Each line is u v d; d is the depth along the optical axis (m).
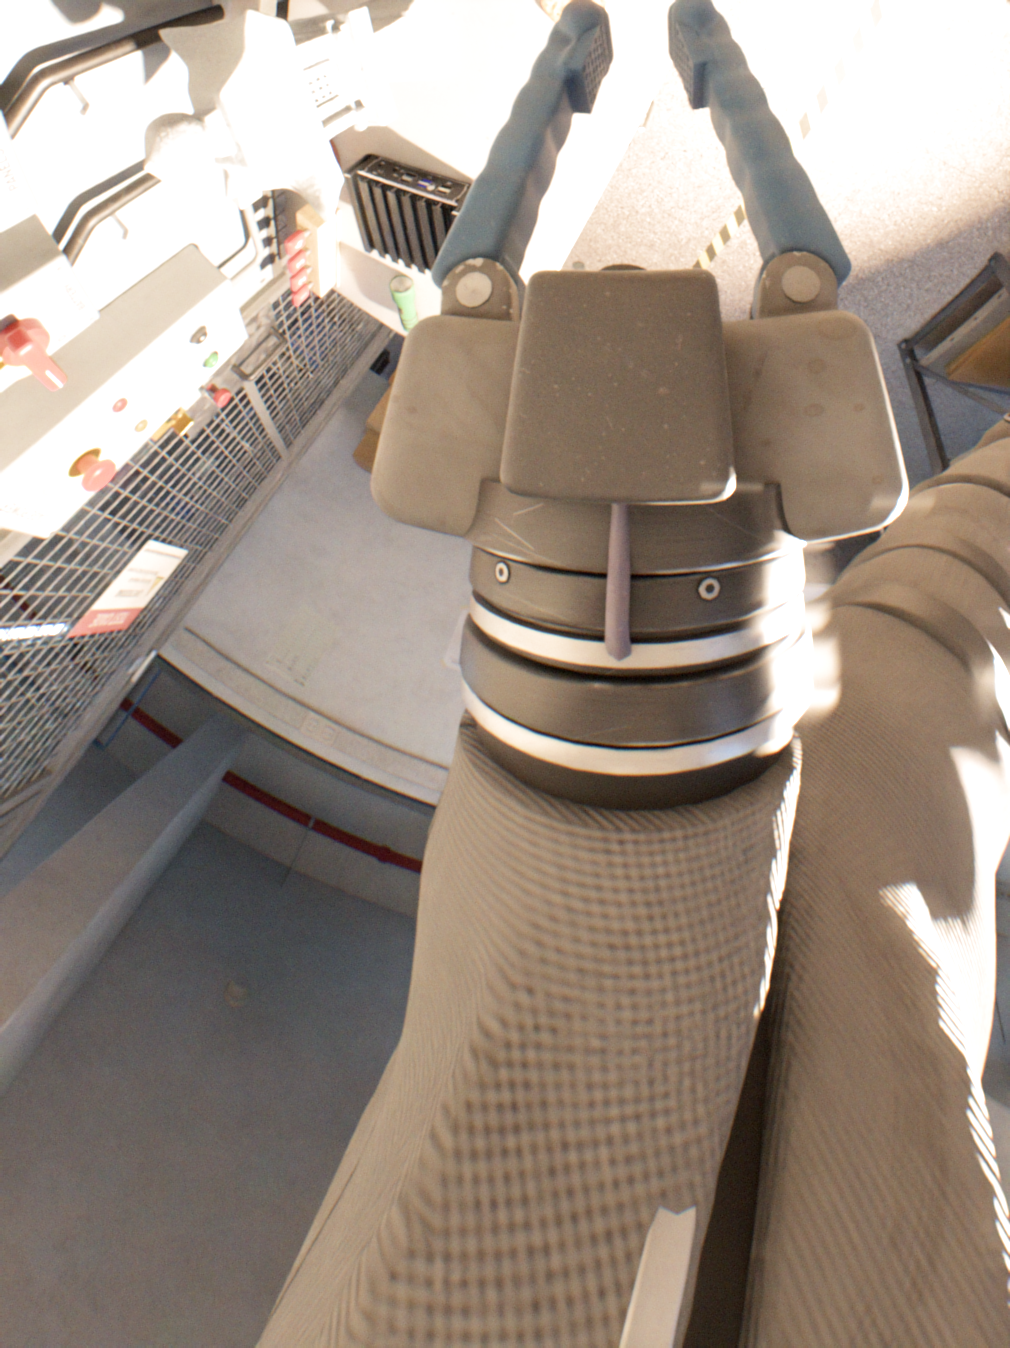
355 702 0.593
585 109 0.172
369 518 1.350
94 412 0.195
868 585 0.072
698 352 0.056
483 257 0.104
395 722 0.581
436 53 0.424
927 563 0.078
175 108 0.345
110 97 0.261
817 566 0.994
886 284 1.416
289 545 1.043
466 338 0.075
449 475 0.054
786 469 0.053
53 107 0.204
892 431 0.056
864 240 1.376
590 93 0.169
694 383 0.052
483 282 0.094
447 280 0.095
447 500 0.050
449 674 0.828
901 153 1.263
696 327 0.059
